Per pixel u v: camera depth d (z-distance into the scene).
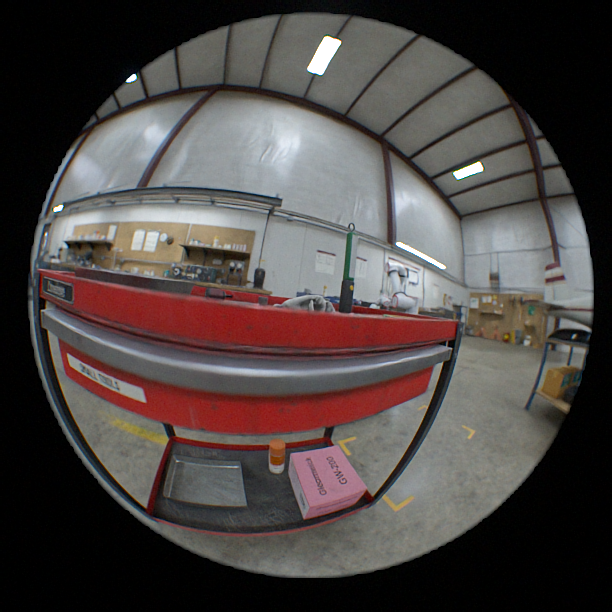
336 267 3.196
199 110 1.977
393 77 1.367
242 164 2.690
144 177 1.707
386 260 3.662
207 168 2.420
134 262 1.829
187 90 1.416
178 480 0.213
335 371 0.123
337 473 0.345
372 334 0.165
